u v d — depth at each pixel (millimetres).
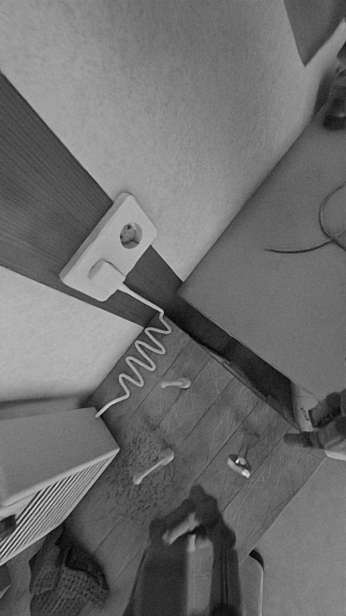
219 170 375
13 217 210
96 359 431
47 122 191
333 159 438
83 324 354
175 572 55
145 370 453
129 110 229
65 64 179
